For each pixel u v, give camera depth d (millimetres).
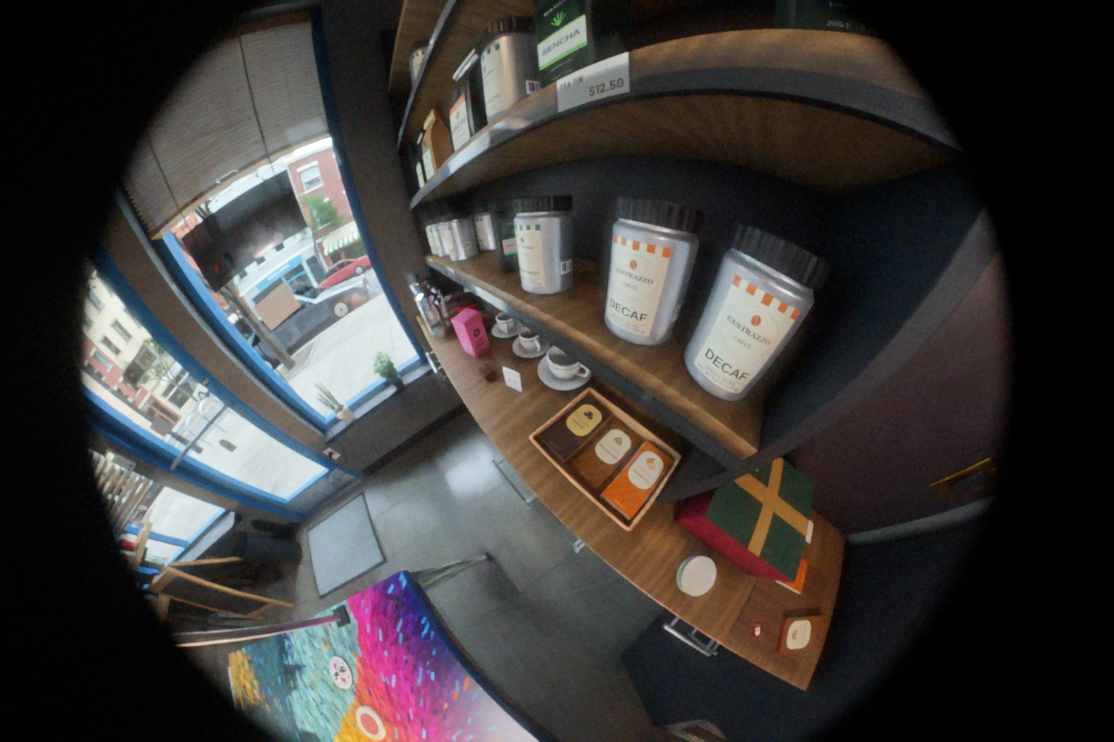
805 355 93
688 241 126
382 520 834
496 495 1053
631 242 147
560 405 476
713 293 134
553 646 386
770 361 106
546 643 400
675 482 269
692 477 218
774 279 74
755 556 116
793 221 101
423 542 787
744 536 142
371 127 254
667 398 177
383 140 322
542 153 227
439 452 1251
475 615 504
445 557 742
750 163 91
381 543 716
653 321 186
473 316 539
